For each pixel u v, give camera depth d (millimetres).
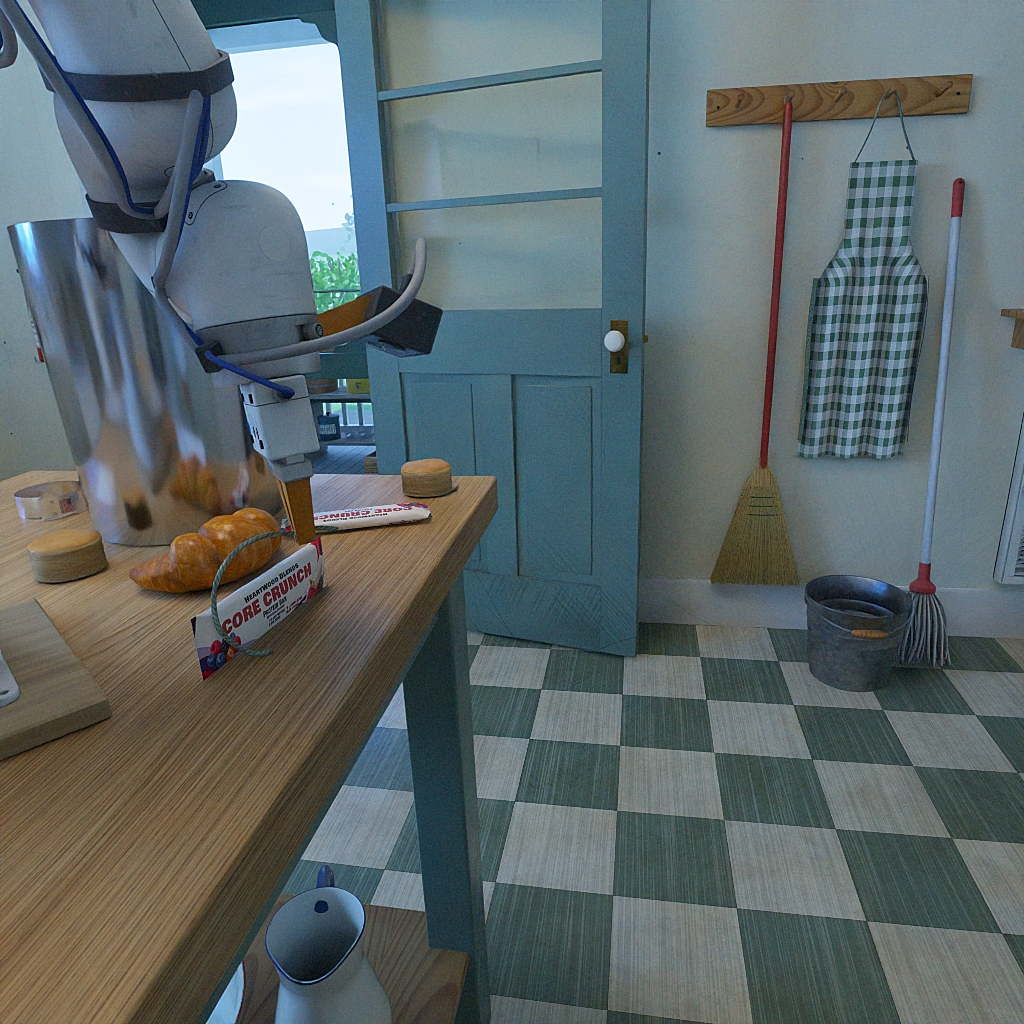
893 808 1541
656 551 2331
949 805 1541
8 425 2607
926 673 2040
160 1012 263
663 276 2064
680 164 1964
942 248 1918
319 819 526
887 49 1797
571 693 2016
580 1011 1142
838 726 1825
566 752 1769
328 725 410
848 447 2083
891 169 1832
